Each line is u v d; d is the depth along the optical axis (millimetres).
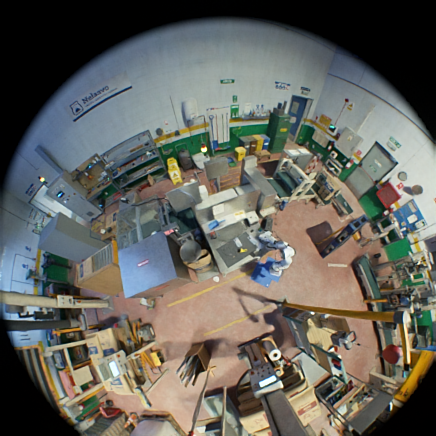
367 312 664
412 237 1736
